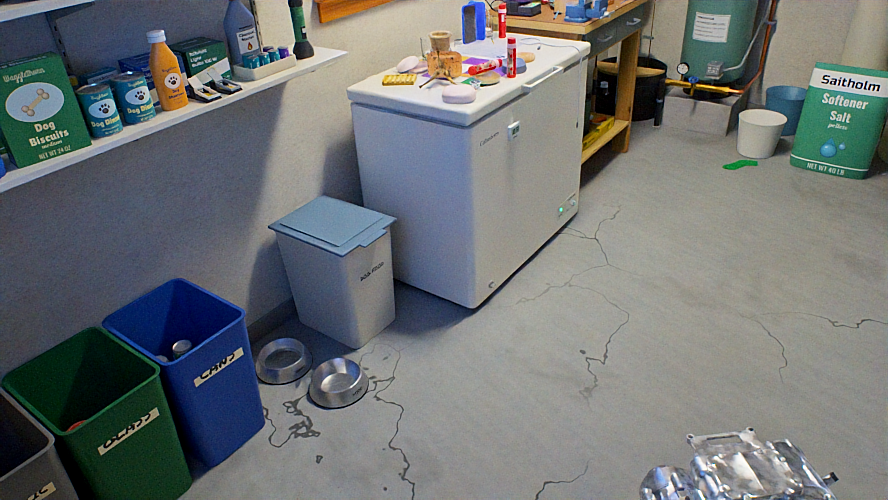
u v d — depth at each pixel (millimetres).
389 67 2671
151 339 2034
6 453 1746
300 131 2369
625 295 2592
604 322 2457
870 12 3267
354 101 2401
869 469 1828
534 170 2605
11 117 1370
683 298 2553
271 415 2147
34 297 1745
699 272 2696
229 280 2293
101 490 1652
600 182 3442
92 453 1586
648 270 2730
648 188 3354
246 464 1978
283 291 2532
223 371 1871
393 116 2291
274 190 2347
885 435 1926
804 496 1486
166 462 1798
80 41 1657
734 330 2373
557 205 2899
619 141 3722
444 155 2230
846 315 2406
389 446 2008
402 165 2379
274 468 1960
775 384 2132
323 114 2440
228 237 2235
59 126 1445
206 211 2129
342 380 2256
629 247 2889
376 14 2520
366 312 2365
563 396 2145
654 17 4201
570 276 2726
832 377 2142
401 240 2584
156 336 2046
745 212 3091
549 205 2826
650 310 2502
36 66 1370
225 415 1935
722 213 3095
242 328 1880
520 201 2580
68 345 1817
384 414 2123
